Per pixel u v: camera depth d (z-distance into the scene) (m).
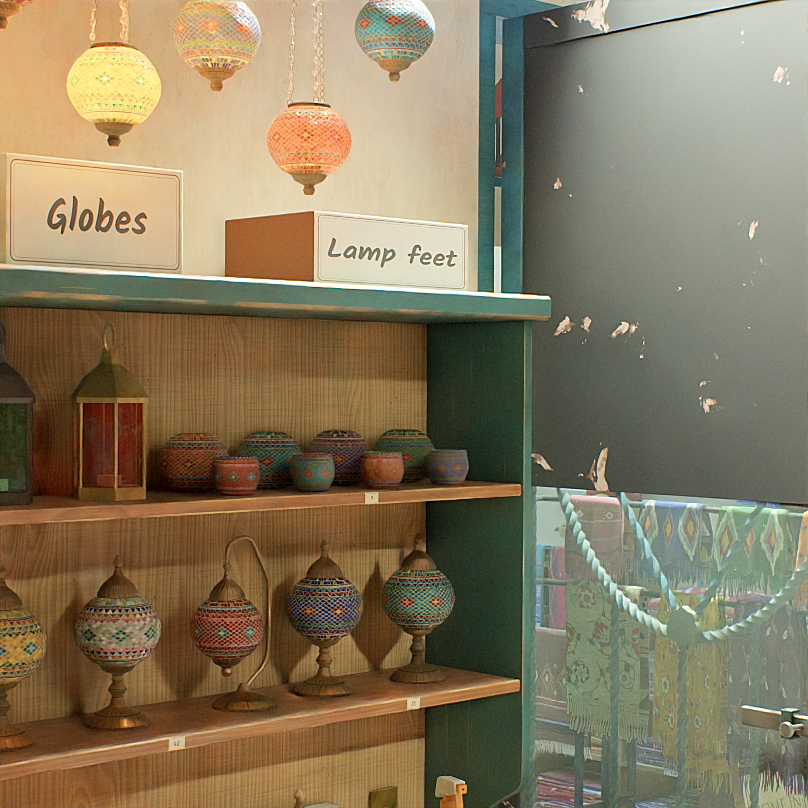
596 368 3.291
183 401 2.938
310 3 3.140
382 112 3.265
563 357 3.356
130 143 2.874
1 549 2.701
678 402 3.140
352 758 3.214
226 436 3.002
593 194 3.296
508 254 3.463
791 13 2.950
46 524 2.756
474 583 3.245
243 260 2.941
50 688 2.765
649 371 3.192
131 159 2.876
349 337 3.196
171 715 2.794
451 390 3.288
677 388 3.142
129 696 2.870
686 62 3.124
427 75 3.346
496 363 3.201
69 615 2.788
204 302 2.618
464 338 3.262
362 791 3.232
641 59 3.204
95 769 2.825
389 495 2.927
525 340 3.151
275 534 3.081
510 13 3.505
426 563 3.126
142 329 2.879
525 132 3.433
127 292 2.517
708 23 3.085
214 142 2.994
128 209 2.556
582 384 3.319
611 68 3.260
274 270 2.880
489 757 3.218
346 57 3.201
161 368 2.906
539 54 3.403
